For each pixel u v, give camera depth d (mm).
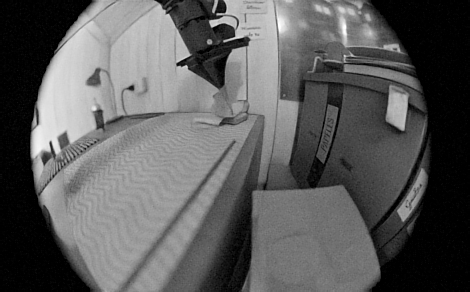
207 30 145
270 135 466
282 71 343
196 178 134
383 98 70
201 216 92
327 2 124
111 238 53
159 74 482
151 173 139
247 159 169
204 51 181
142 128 314
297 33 259
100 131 365
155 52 430
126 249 51
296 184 372
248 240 663
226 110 252
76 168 122
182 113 443
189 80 460
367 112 110
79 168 125
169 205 99
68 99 274
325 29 208
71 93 287
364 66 88
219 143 210
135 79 537
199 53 180
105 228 58
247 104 320
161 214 89
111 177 122
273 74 364
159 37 387
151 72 488
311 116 286
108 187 105
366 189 110
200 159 168
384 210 61
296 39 273
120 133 294
